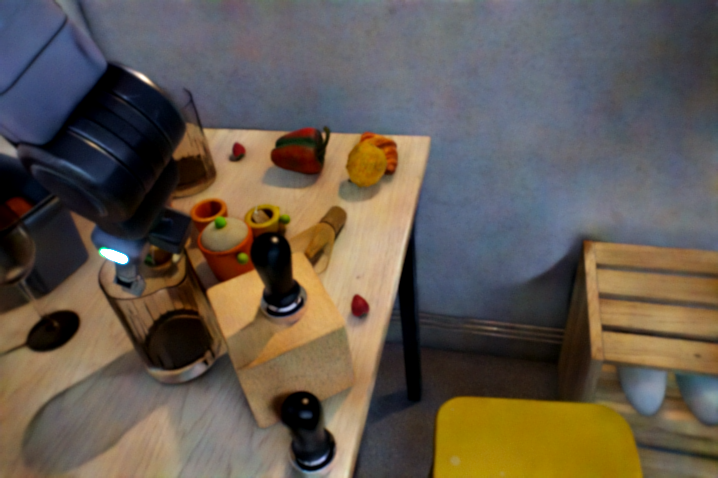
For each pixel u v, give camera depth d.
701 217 1.133
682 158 1.061
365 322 0.726
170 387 0.688
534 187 1.182
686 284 1.094
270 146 1.056
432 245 1.358
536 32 0.975
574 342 1.225
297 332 0.588
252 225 0.837
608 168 1.112
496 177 1.188
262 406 0.605
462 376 1.510
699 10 0.893
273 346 0.579
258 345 0.582
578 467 0.844
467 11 0.980
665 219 1.156
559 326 1.434
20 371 0.733
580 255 1.236
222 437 0.631
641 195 1.133
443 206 1.273
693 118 1.007
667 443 1.247
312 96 1.168
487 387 1.477
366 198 0.910
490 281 1.390
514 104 1.072
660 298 1.079
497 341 1.502
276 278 0.563
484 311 1.465
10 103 0.228
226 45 1.138
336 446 0.595
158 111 0.273
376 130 1.184
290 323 0.598
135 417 0.663
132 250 0.366
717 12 0.889
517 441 0.884
